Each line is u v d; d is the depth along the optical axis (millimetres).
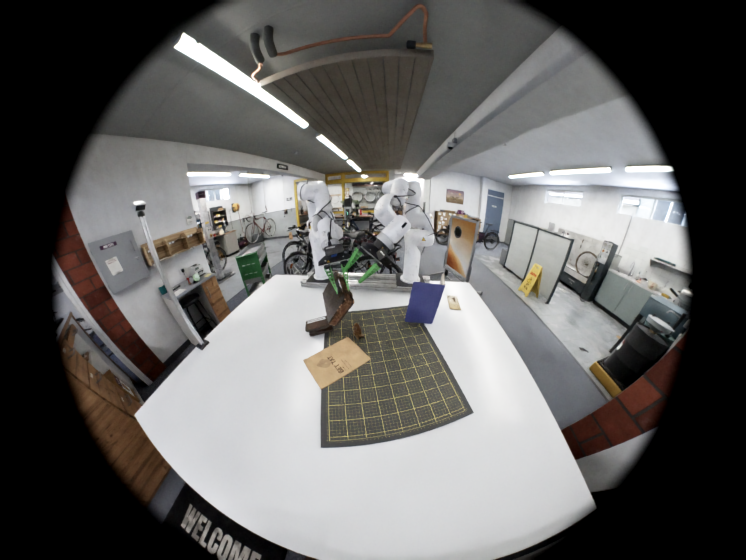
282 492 162
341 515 138
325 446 285
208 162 1219
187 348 1188
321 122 1184
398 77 571
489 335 621
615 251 1192
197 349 484
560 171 1808
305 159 3034
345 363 539
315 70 470
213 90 418
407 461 252
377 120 1226
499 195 5344
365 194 8846
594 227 1800
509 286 2578
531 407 293
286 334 659
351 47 411
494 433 268
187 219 1162
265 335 640
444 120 1311
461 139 1407
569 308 1750
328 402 406
